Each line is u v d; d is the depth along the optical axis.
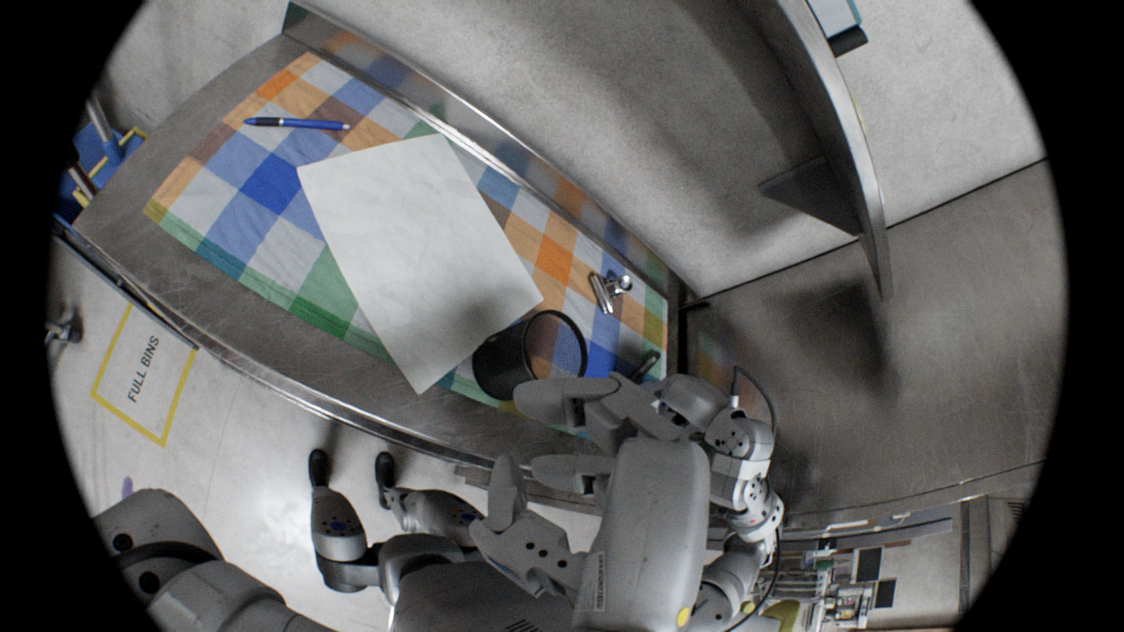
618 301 0.576
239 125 0.239
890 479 0.271
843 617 1.638
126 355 0.467
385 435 0.605
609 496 0.109
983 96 0.149
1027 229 0.163
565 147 0.467
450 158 0.432
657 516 0.094
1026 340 0.150
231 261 0.223
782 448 0.434
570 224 0.558
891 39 0.183
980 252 0.240
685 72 0.333
